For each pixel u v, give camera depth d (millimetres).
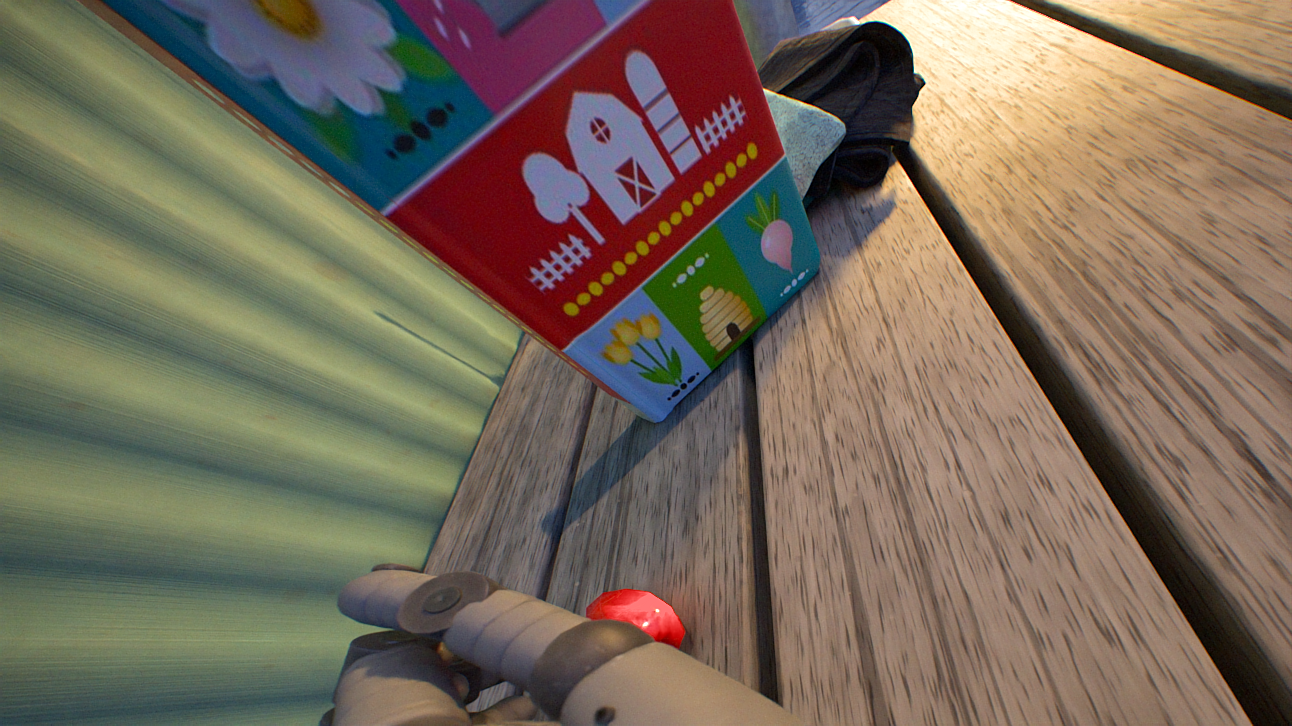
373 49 104
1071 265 170
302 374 255
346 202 315
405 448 308
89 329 196
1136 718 98
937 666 120
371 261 312
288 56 98
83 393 183
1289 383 118
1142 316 146
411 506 294
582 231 156
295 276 268
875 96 261
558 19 121
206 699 194
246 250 249
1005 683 112
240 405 237
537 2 116
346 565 247
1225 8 208
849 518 156
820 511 163
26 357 176
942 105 281
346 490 263
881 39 254
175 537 194
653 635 139
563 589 204
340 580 247
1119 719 99
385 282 321
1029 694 108
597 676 61
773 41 785
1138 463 125
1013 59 271
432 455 323
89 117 214
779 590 154
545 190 142
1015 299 176
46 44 201
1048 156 210
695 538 184
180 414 208
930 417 163
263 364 242
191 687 189
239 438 223
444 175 125
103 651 172
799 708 131
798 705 131
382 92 109
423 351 329
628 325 189
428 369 332
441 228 134
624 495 219
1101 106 211
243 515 223
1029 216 194
